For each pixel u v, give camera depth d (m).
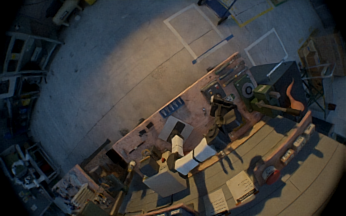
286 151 0.391
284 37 1.431
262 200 0.367
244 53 1.562
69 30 1.503
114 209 0.755
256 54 1.552
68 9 1.120
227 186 0.614
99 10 1.445
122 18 1.495
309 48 1.277
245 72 0.817
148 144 0.953
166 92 1.717
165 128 0.903
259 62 1.575
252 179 0.528
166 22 1.509
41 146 2.136
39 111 1.880
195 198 0.683
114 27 1.526
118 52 1.611
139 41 1.576
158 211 0.531
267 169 0.401
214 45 1.562
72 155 2.059
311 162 0.284
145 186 1.182
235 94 0.854
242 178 0.587
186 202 0.691
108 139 1.897
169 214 0.493
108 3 1.421
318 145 0.299
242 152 0.781
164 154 0.927
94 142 1.934
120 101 1.760
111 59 1.633
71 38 1.542
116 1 1.418
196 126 0.911
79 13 1.434
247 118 0.890
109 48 1.598
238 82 0.801
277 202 0.293
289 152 0.371
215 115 0.494
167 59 1.624
